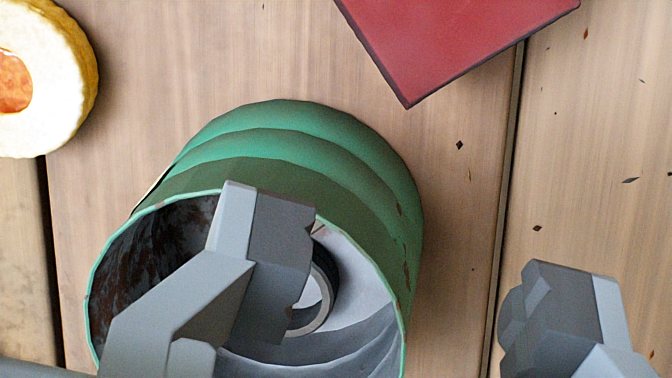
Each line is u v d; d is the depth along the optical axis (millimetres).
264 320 155
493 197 318
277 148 276
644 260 321
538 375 163
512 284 330
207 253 144
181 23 307
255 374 322
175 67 313
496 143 310
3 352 368
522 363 163
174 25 308
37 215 343
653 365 336
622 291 326
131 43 312
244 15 303
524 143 309
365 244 257
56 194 338
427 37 245
